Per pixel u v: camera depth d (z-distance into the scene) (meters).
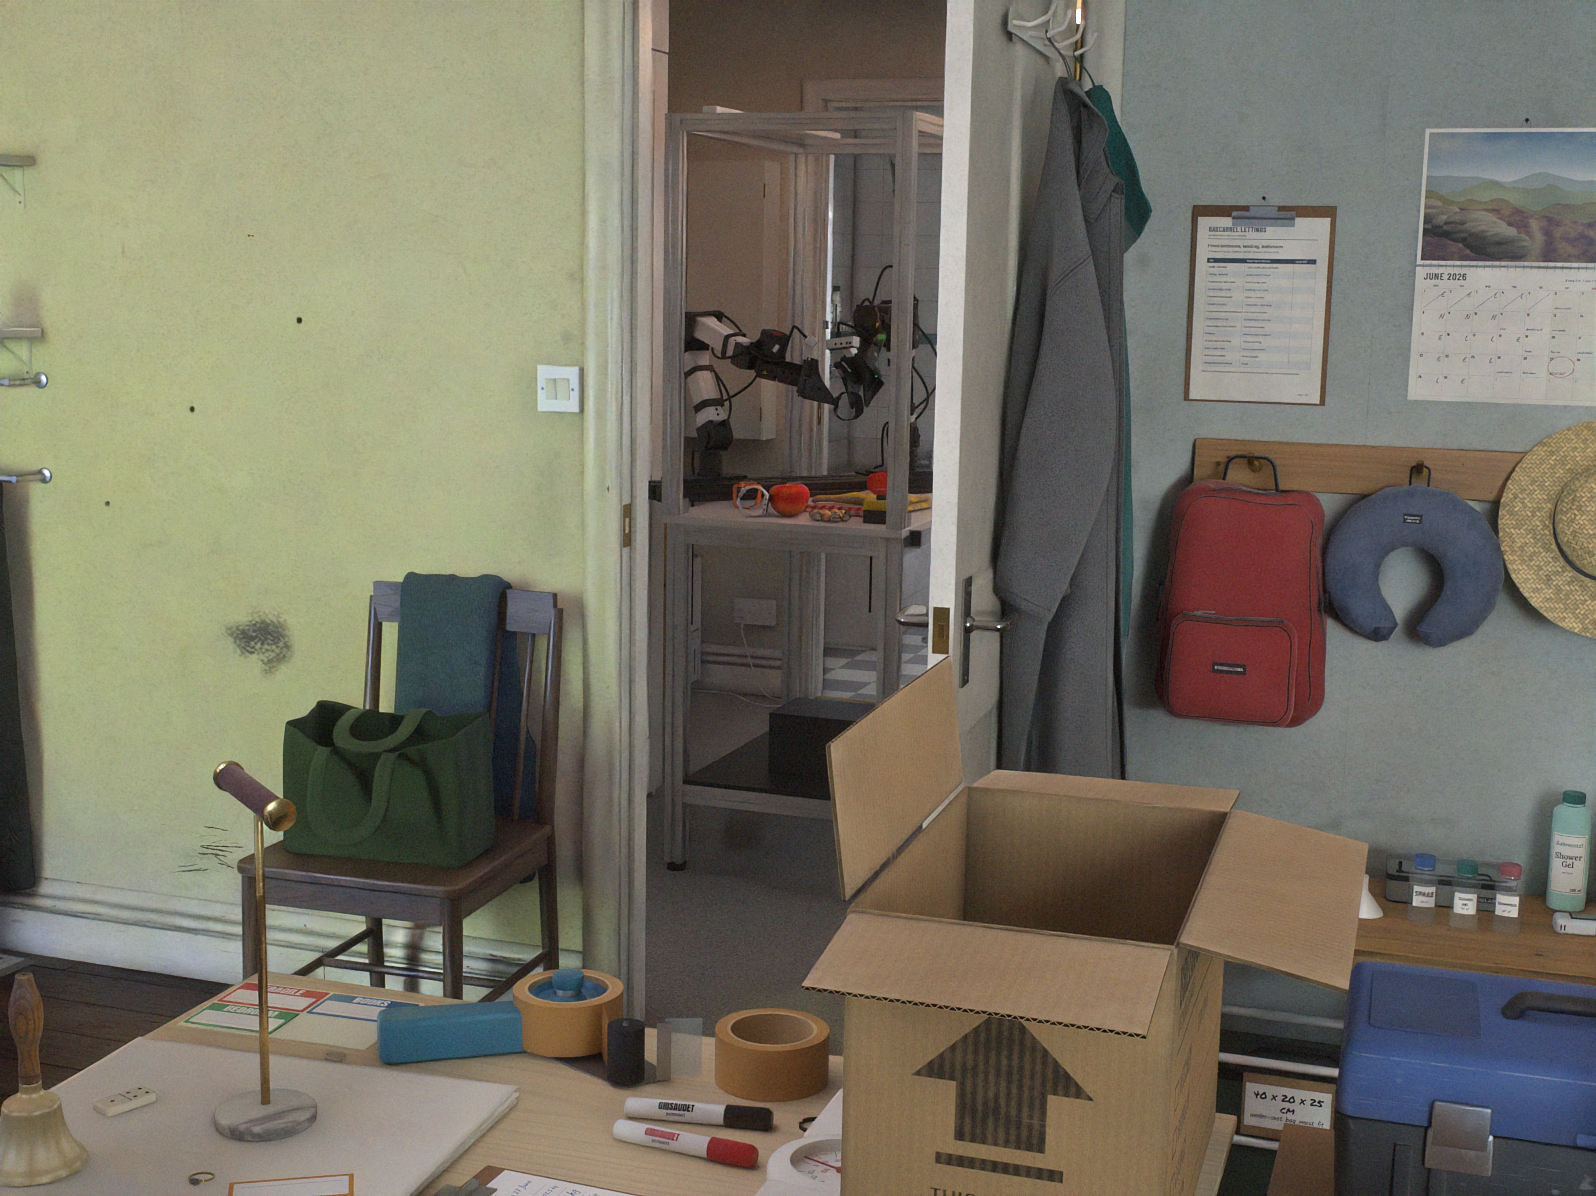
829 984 1.226
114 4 3.858
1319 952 1.288
